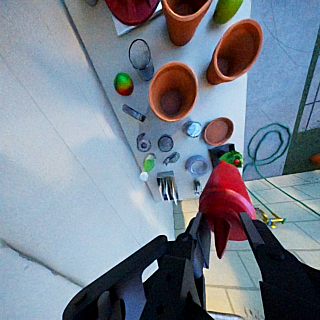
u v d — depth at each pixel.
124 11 0.275
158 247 0.061
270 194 1.098
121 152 0.437
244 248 0.781
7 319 0.111
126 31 0.302
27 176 0.154
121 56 0.335
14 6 0.191
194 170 0.495
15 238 0.132
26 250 0.138
